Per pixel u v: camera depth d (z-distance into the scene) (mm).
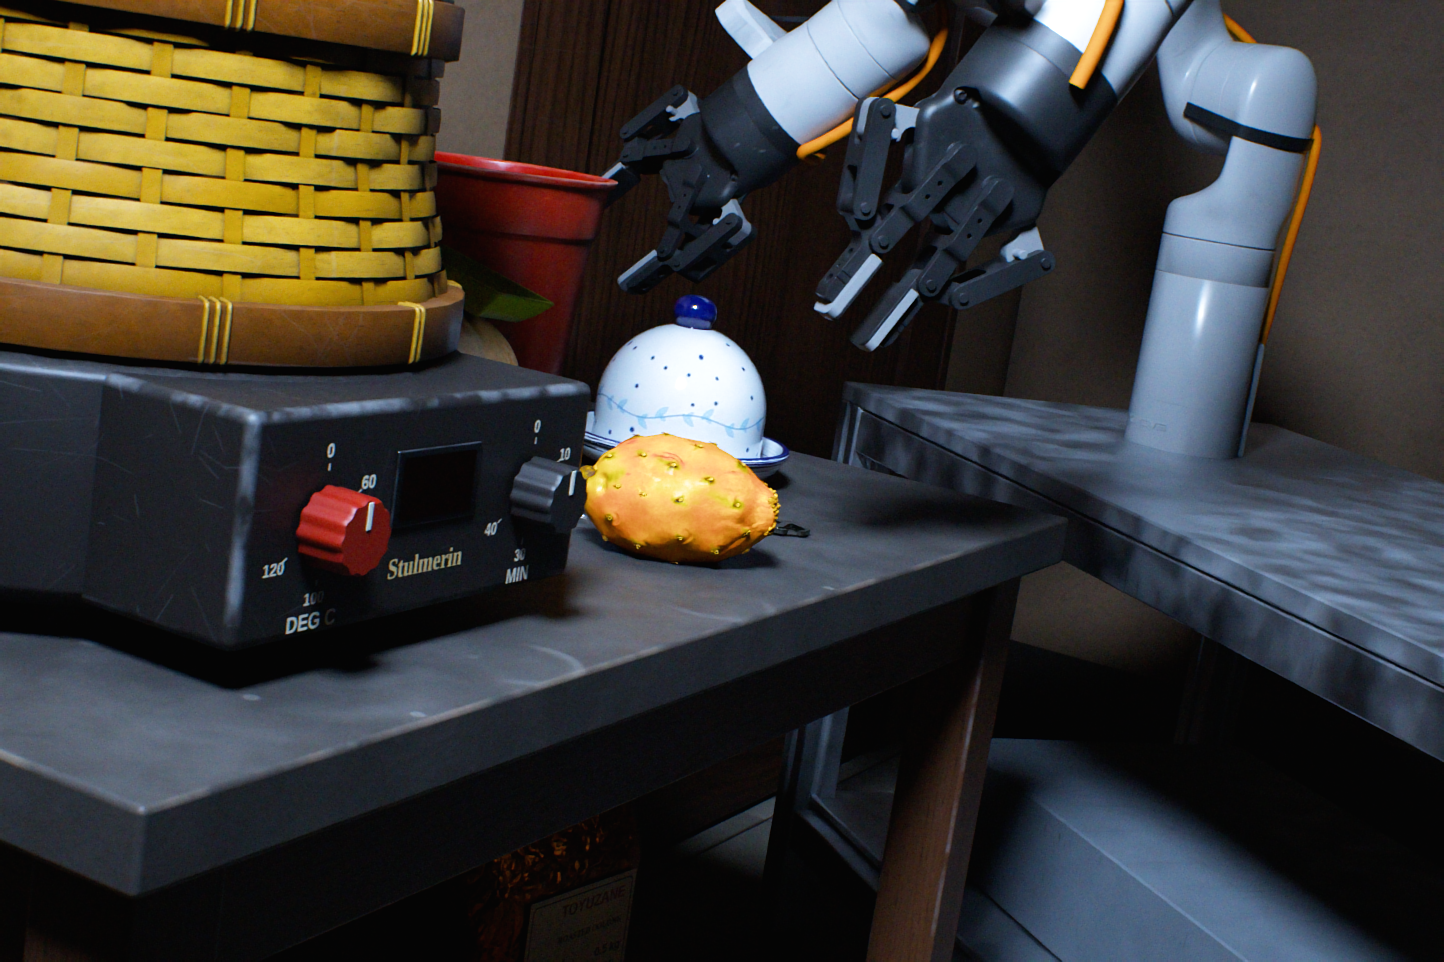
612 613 887
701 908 1913
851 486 1278
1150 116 2456
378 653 776
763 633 930
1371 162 2336
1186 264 1625
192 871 616
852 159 994
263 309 732
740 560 1026
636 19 1675
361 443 728
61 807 607
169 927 641
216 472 686
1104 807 1586
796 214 2002
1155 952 1415
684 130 1422
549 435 835
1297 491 1539
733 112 1364
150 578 705
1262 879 1478
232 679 719
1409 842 2381
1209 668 1935
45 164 708
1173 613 1288
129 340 711
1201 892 1432
